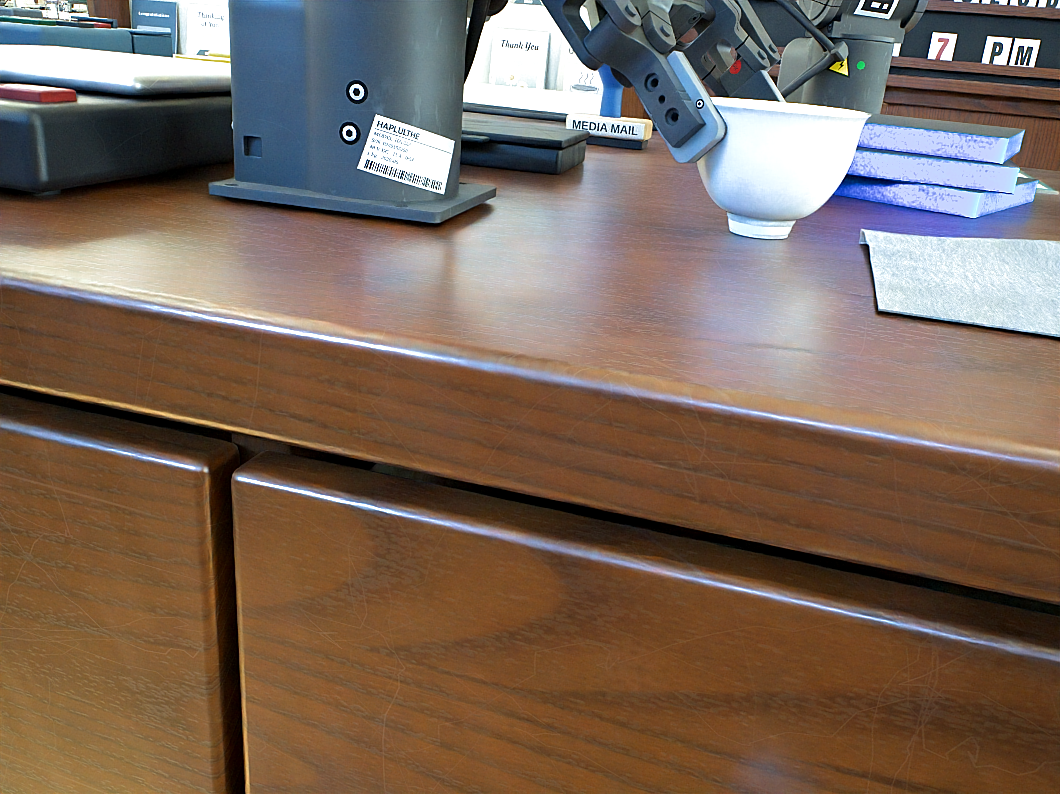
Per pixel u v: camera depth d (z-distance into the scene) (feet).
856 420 0.632
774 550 1.738
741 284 0.968
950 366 0.753
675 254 1.086
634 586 0.718
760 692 0.716
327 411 0.747
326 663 0.837
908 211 1.573
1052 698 0.650
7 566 0.917
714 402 0.654
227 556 0.865
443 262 0.956
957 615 0.672
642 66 1.145
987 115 6.611
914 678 0.675
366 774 0.868
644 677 0.743
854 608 0.676
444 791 0.846
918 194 1.598
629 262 1.026
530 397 0.691
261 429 0.772
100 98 1.191
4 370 0.833
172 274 0.831
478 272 0.928
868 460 0.632
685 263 1.044
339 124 1.121
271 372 0.750
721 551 0.732
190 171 1.376
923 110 6.718
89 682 0.938
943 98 6.622
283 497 0.789
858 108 2.400
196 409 0.785
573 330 0.765
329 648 0.830
